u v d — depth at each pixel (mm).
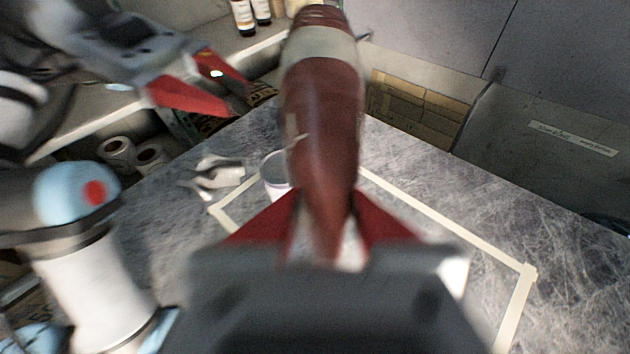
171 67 246
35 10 229
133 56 223
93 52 221
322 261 148
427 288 60
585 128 970
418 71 1302
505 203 632
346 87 179
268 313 56
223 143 832
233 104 1473
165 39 244
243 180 728
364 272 68
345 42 211
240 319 54
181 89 222
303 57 192
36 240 241
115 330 299
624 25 753
